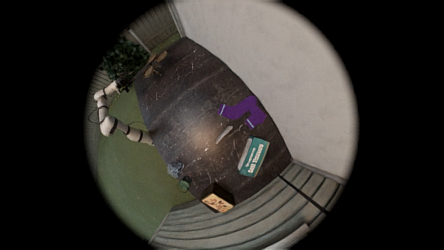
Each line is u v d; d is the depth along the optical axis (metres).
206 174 0.460
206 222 0.529
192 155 0.465
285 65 0.179
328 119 0.124
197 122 0.472
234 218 0.472
